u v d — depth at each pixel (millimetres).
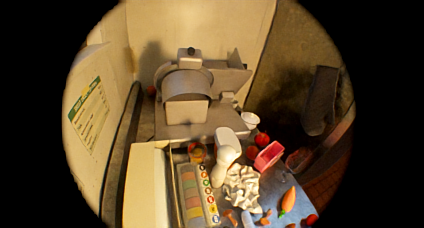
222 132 530
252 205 431
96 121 352
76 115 255
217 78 574
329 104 522
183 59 390
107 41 419
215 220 359
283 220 401
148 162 375
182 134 553
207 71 524
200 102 563
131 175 335
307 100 616
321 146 617
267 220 369
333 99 502
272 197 467
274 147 584
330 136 570
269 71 937
